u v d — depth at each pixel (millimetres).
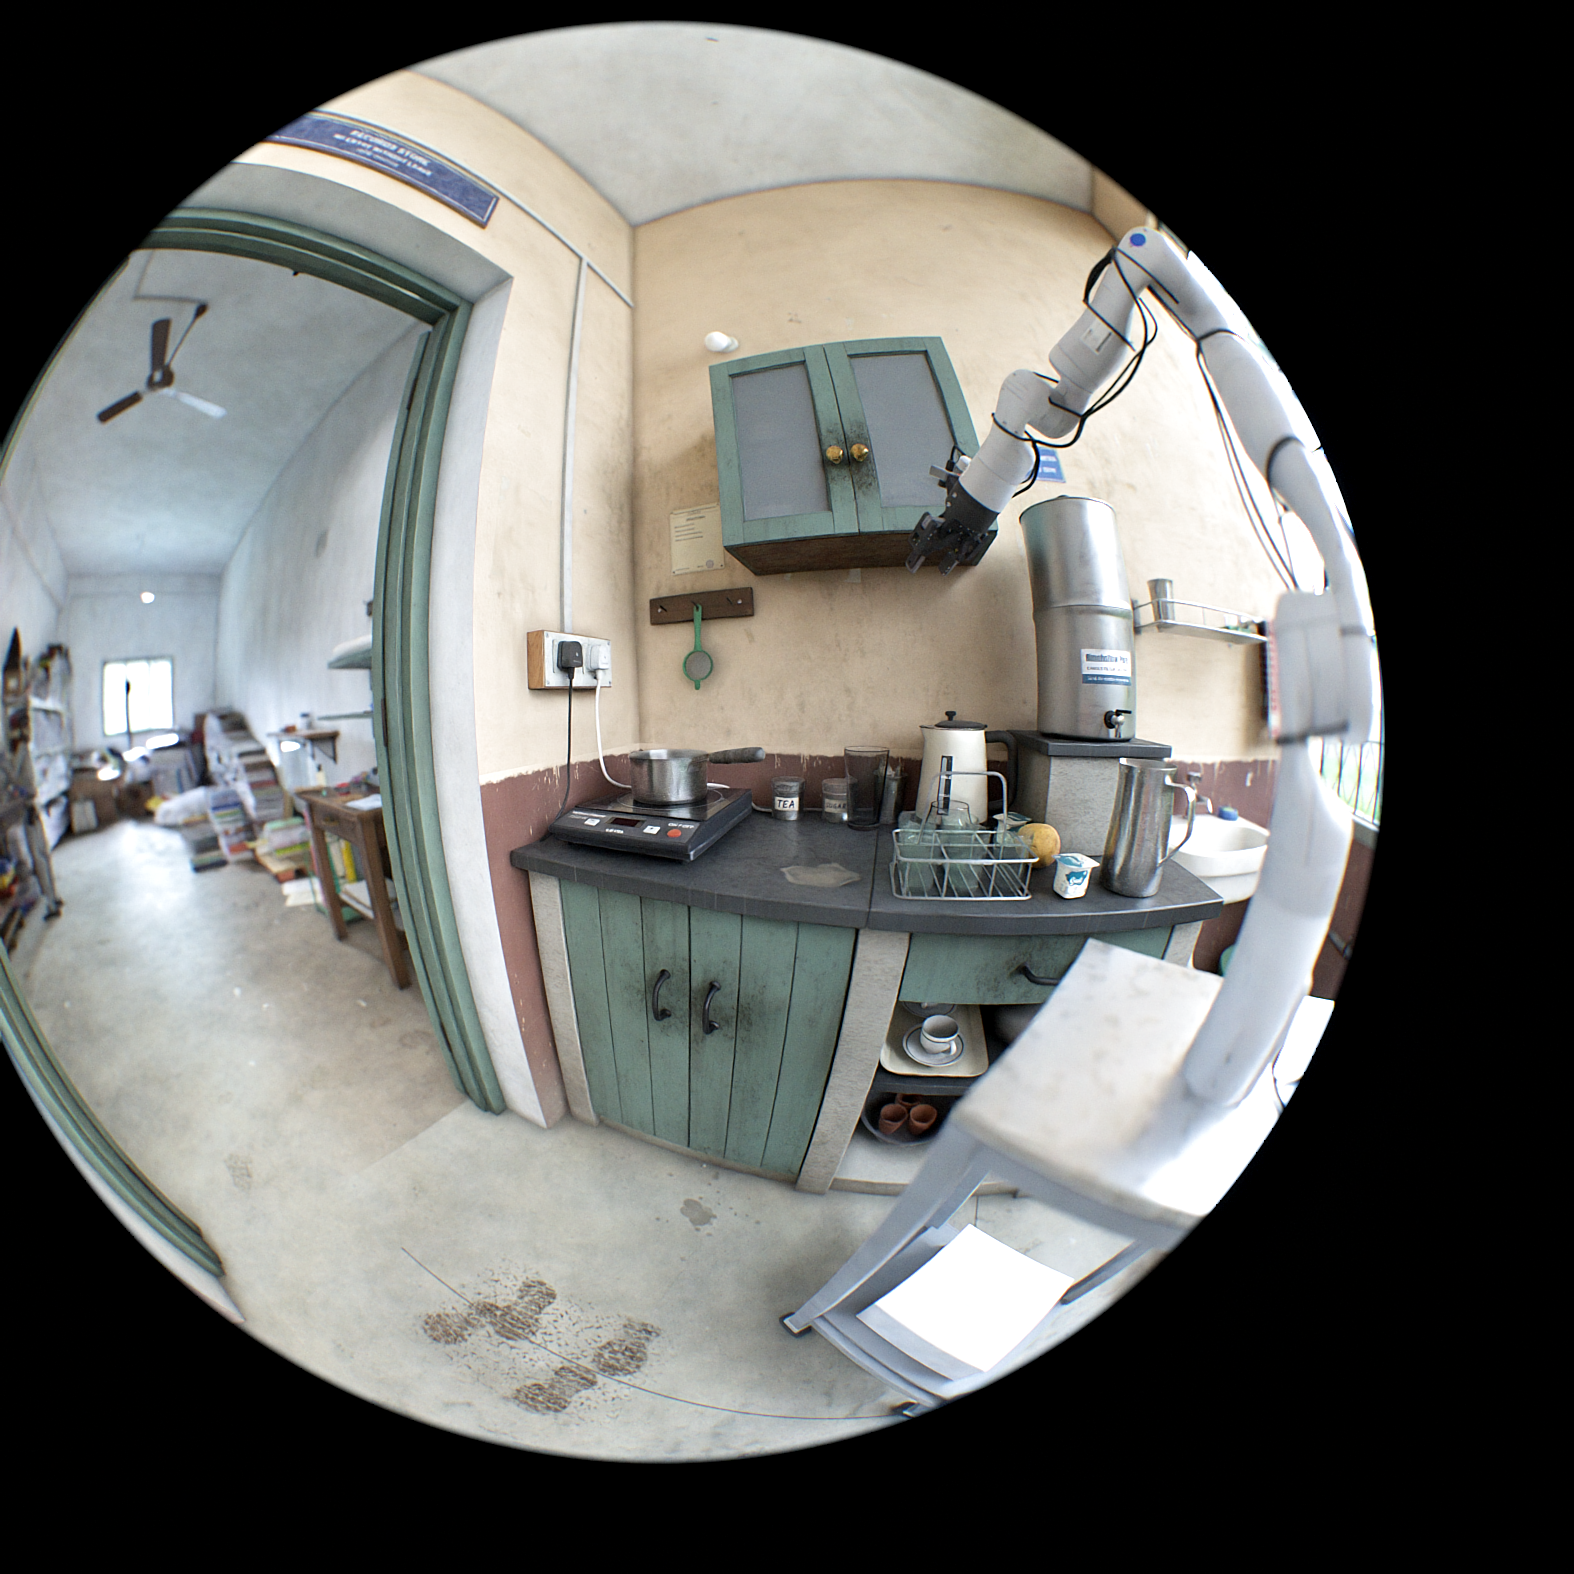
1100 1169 69
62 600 1803
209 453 2038
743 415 784
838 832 855
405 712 786
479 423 703
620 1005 774
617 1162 759
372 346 1816
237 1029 877
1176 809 581
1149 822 352
